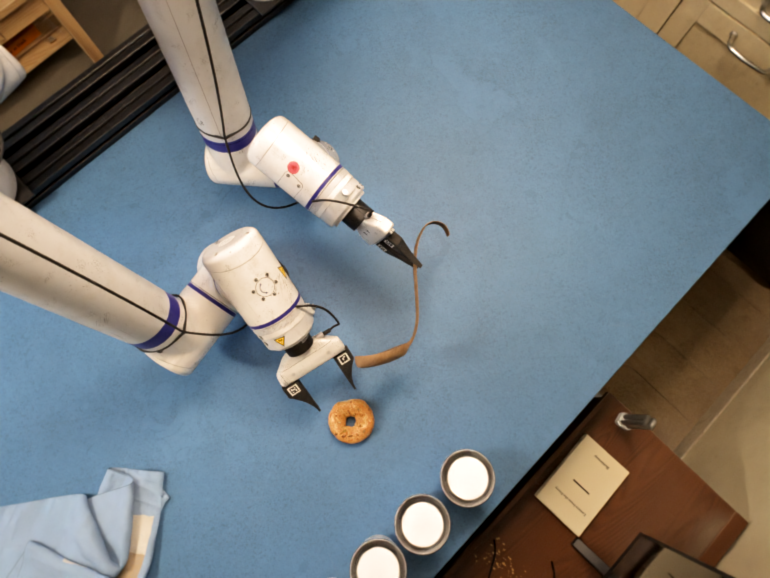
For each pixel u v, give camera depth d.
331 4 1.197
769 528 1.092
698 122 1.125
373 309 1.020
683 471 1.159
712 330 1.742
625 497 1.145
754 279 1.786
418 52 1.166
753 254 1.691
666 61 1.163
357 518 0.926
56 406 0.973
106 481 0.927
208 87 0.752
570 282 1.035
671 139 1.115
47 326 1.010
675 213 1.073
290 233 1.059
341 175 0.841
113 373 0.988
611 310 1.022
